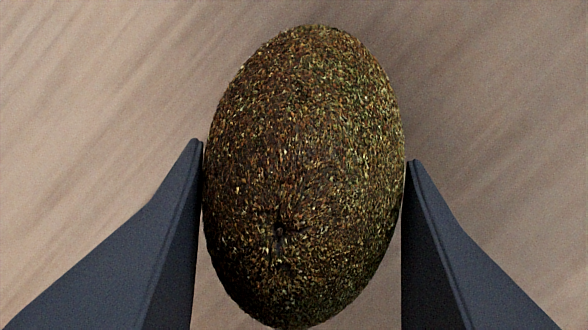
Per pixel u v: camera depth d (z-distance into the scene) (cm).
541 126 20.9
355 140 16.2
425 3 21.0
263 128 15.9
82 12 23.1
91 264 13.6
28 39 23.6
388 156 16.9
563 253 21.3
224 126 16.8
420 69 21.3
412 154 21.7
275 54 17.3
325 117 15.9
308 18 21.7
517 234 21.5
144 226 14.8
